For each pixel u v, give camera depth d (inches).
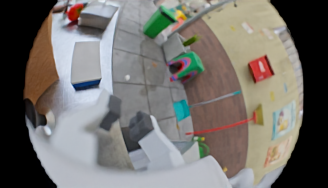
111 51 7.34
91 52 4.79
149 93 37.17
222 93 41.34
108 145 5.05
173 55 49.37
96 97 5.52
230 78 37.70
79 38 4.62
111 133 5.58
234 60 35.02
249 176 4.34
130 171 5.24
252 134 26.02
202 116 49.60
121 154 5.46
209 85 46.89
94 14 4.34
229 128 36.91
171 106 44.62
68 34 3.44
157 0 83.14
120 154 5.40
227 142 36.37
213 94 45.12
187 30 55.85
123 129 25.09
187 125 49.97
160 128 35.68
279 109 14.00
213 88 45.12
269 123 18.67
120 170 4.74
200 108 50.82
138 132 2.14
